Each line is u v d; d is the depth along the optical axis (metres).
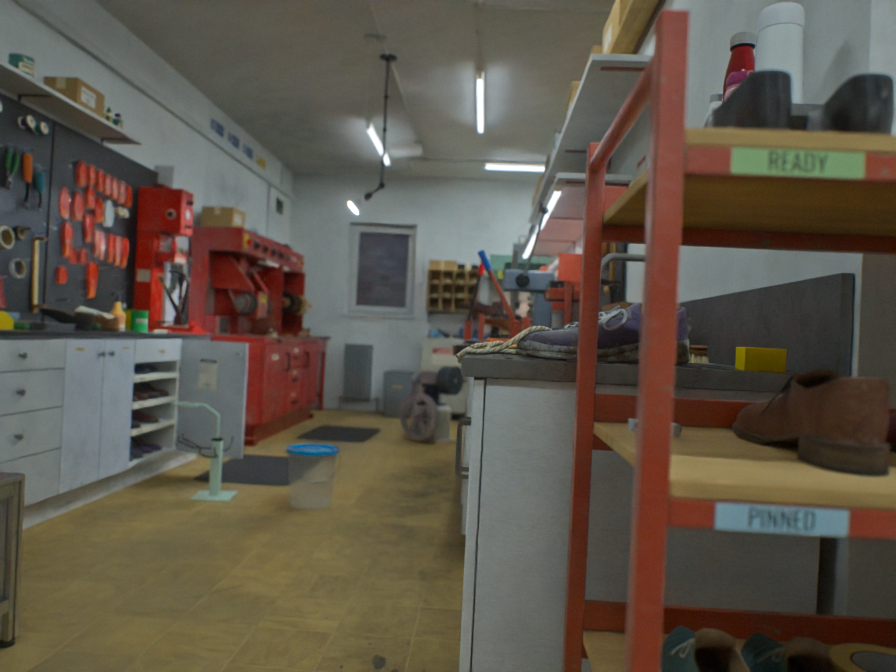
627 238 0.963
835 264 1.093
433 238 7.828
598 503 1.057
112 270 4.139
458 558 2.779
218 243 5.224
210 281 5.457
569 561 0.960
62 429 2.991
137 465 3.798
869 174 0.562
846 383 0.640
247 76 4.934
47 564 2.464
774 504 0.566
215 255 5.442
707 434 0.884
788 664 0.843
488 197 7.799
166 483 3.819
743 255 1.493
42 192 3.393
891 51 1.016
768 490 0.565
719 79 1.707
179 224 4.313
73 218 3.707
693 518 0.566
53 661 1.767
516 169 6.929
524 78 4.721
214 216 5.270
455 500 3.770
